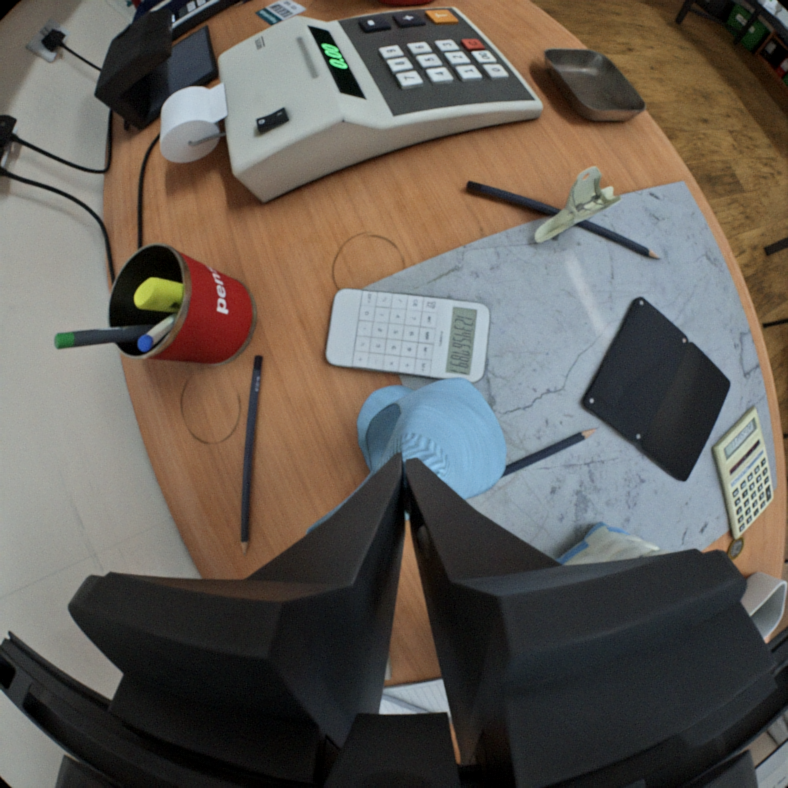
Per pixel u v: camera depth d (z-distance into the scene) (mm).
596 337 260
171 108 205
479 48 228
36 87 145
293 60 210
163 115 210
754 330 239
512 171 264
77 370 265
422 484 80
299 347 289
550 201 262
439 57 231
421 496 74
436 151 271
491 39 257
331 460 288
